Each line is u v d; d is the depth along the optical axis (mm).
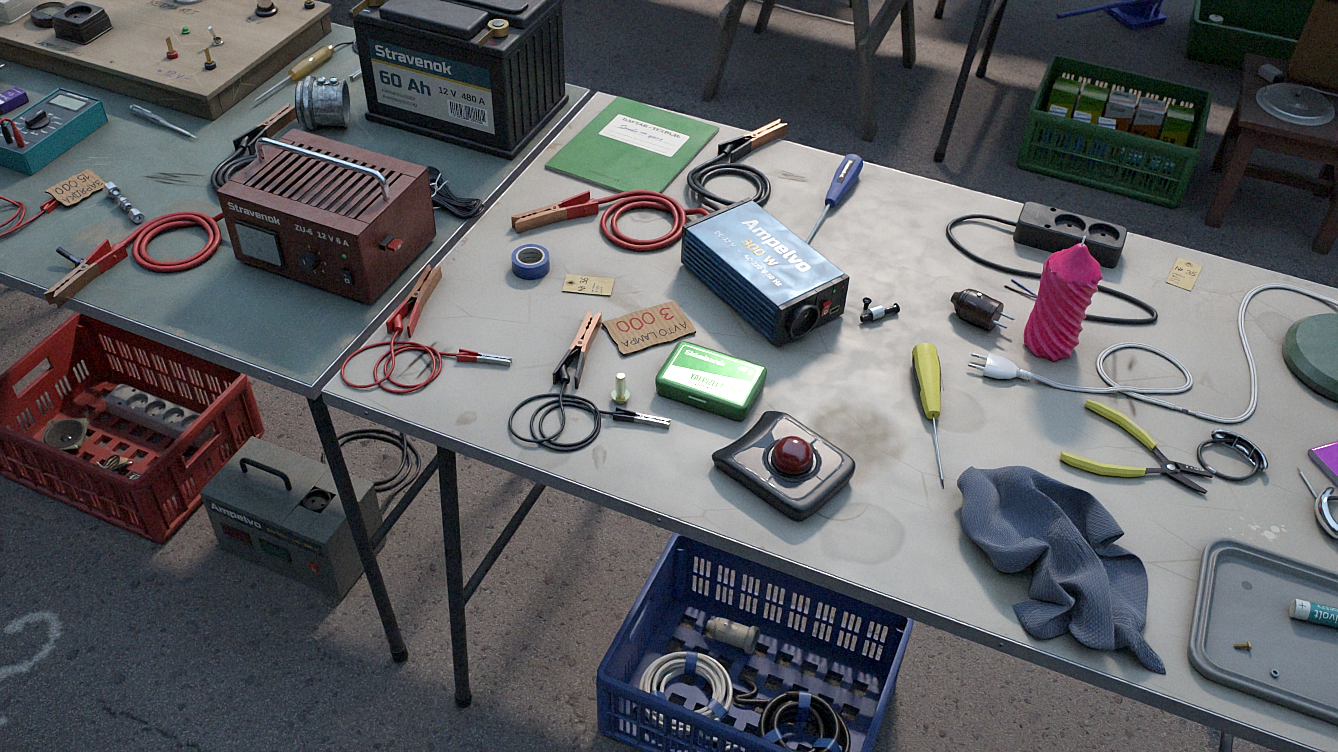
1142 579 1185
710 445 1302
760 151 1704
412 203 1460
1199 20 3317
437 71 1625
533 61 1646
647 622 1914
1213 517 1247
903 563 1196
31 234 1532
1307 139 2593
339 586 2000
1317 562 1208
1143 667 1116
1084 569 1159
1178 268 1539
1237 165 2713
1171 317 1472
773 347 1415
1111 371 1400
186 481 2200
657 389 1348
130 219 1559
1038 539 1214
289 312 1438
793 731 1861
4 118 1574
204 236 1537
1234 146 2896
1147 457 1305
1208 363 1414
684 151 1689
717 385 1333
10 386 2165
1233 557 1206
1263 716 1082
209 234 1527
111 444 2246
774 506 1238
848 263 1530
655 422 1315
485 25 1594
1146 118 2959
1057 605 1143
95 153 1663
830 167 1680
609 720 1819
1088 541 1218
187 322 1421
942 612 1155
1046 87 3076
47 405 2266
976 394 1368
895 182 1659
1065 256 1334
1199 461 1300
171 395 2327
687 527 1228
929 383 1344
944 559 1200
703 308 1461
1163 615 1158
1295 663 1120
